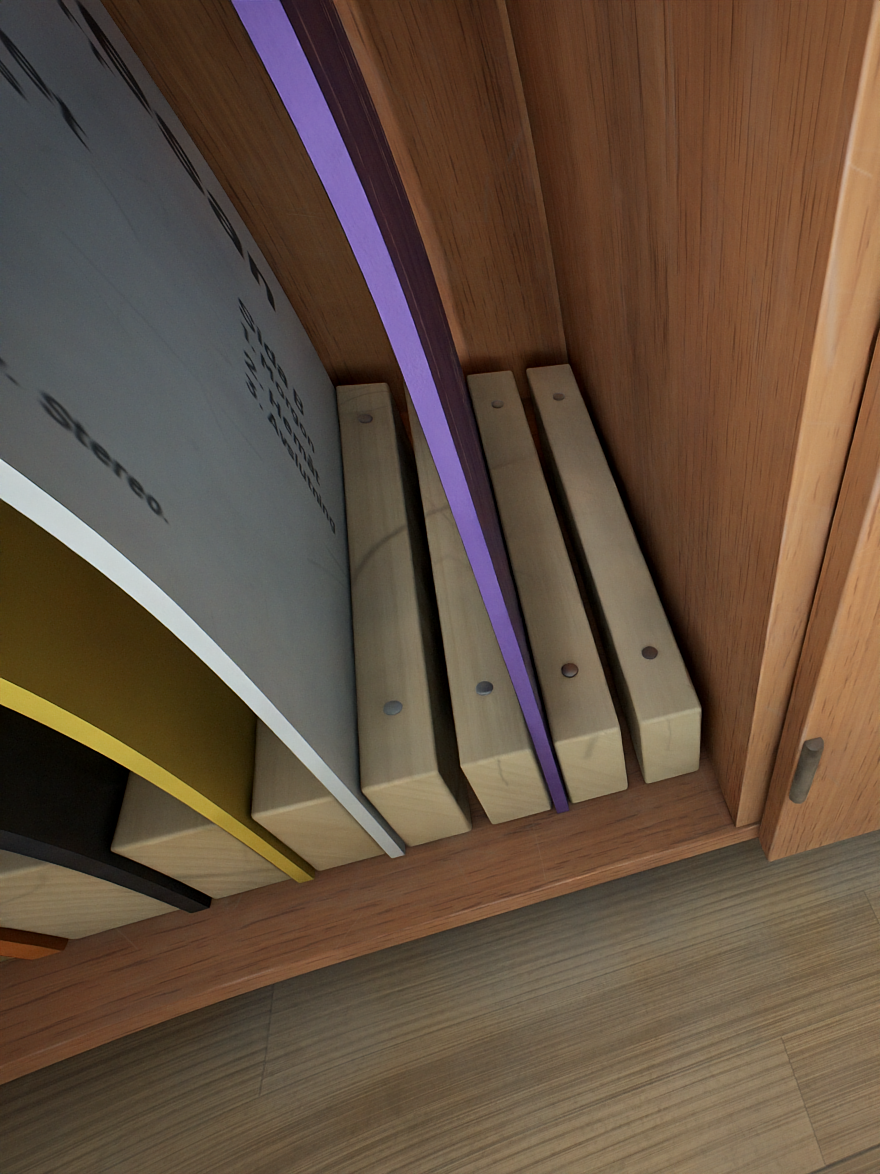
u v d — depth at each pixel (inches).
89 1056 14.96
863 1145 14.26
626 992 15.70
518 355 20.78
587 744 12.11
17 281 7.46
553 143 14.78
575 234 14.91
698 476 10.04
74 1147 14.26
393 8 15.84
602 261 12.93
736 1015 15.53
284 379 13.61
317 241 17.66
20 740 9.92
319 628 11.39
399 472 15.80
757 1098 14.63
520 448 16.50
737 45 6.02
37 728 10.17
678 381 9.88
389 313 5.81
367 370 19.92
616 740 12.31
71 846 10.10
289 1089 14.49
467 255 18.52
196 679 10.51
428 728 11.87
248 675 8.41
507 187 17.77
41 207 8.51
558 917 16.61
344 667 12.17
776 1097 14.66
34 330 7.27
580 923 16.55
